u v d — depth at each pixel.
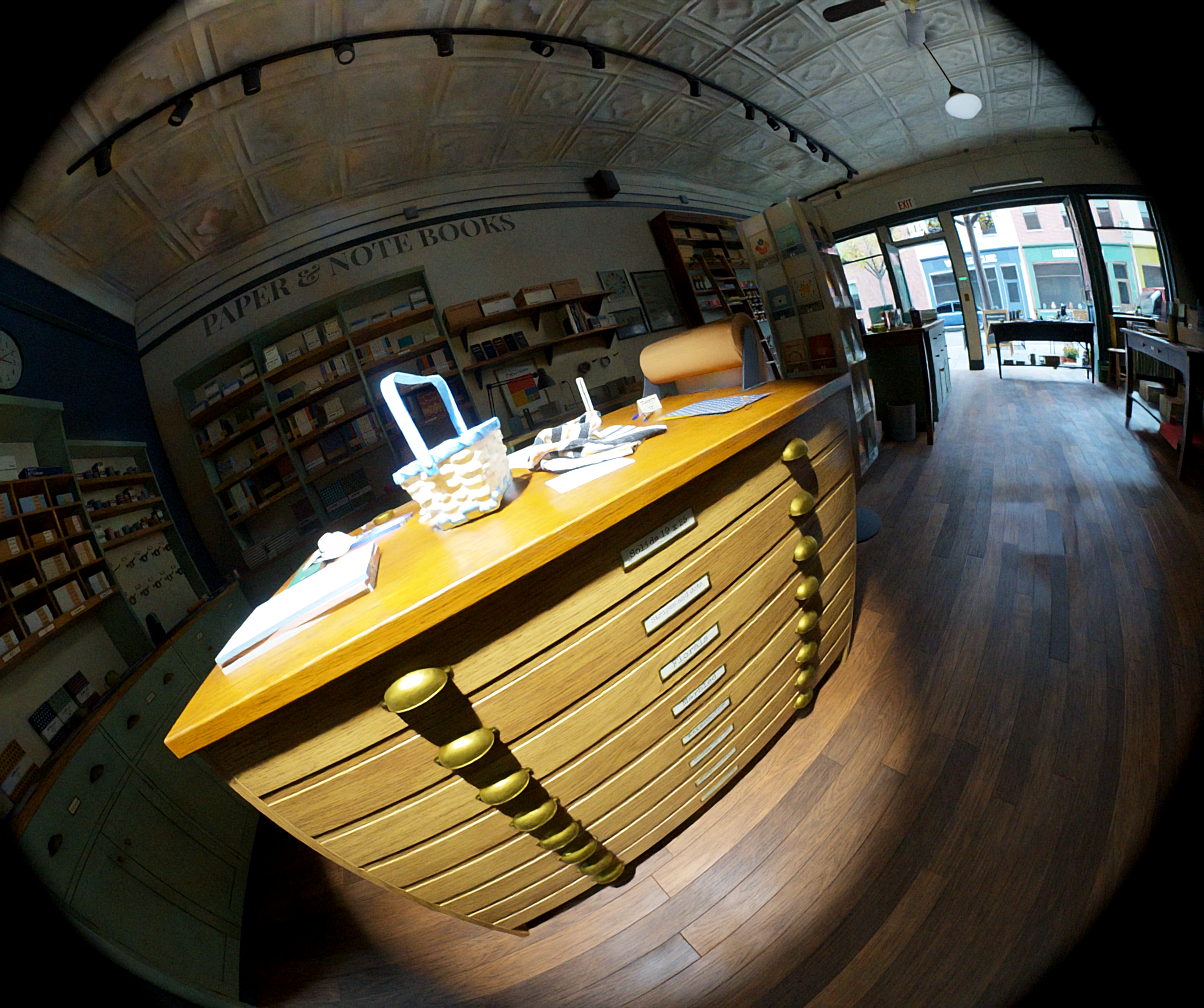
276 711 0.248
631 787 0.506
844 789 0.591
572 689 0.409
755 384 0.800
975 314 2.692
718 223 3.157
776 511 0.551
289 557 1.775
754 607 0.565
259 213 1.271
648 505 0.399
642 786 0.523
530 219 2.481
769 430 0.489
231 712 0.212
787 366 1.366
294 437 1.893
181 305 1.302
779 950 0.314
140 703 0.541
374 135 1.210
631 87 1.410
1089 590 0.433
